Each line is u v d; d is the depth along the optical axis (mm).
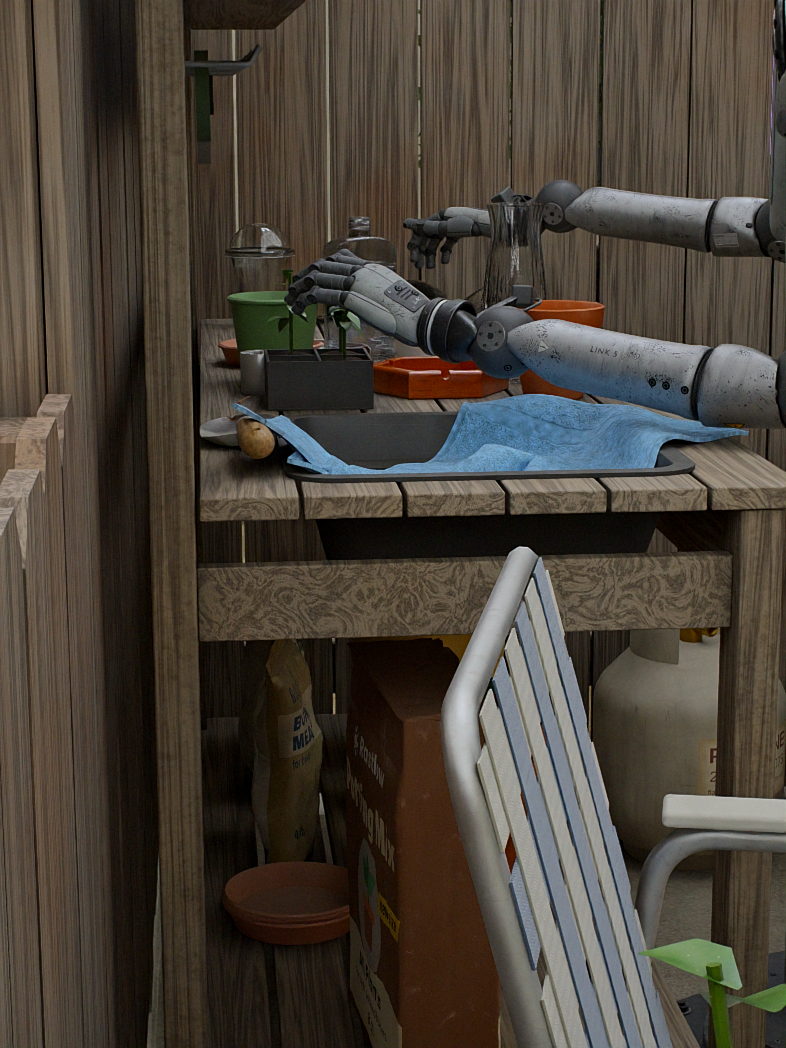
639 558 1771
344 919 2335
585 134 3261
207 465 1851
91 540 1599
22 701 985
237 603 1746
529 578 1579
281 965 2279
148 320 1668
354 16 3190
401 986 1911
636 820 3167
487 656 1264
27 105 1380
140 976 2385
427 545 1817
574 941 1306
